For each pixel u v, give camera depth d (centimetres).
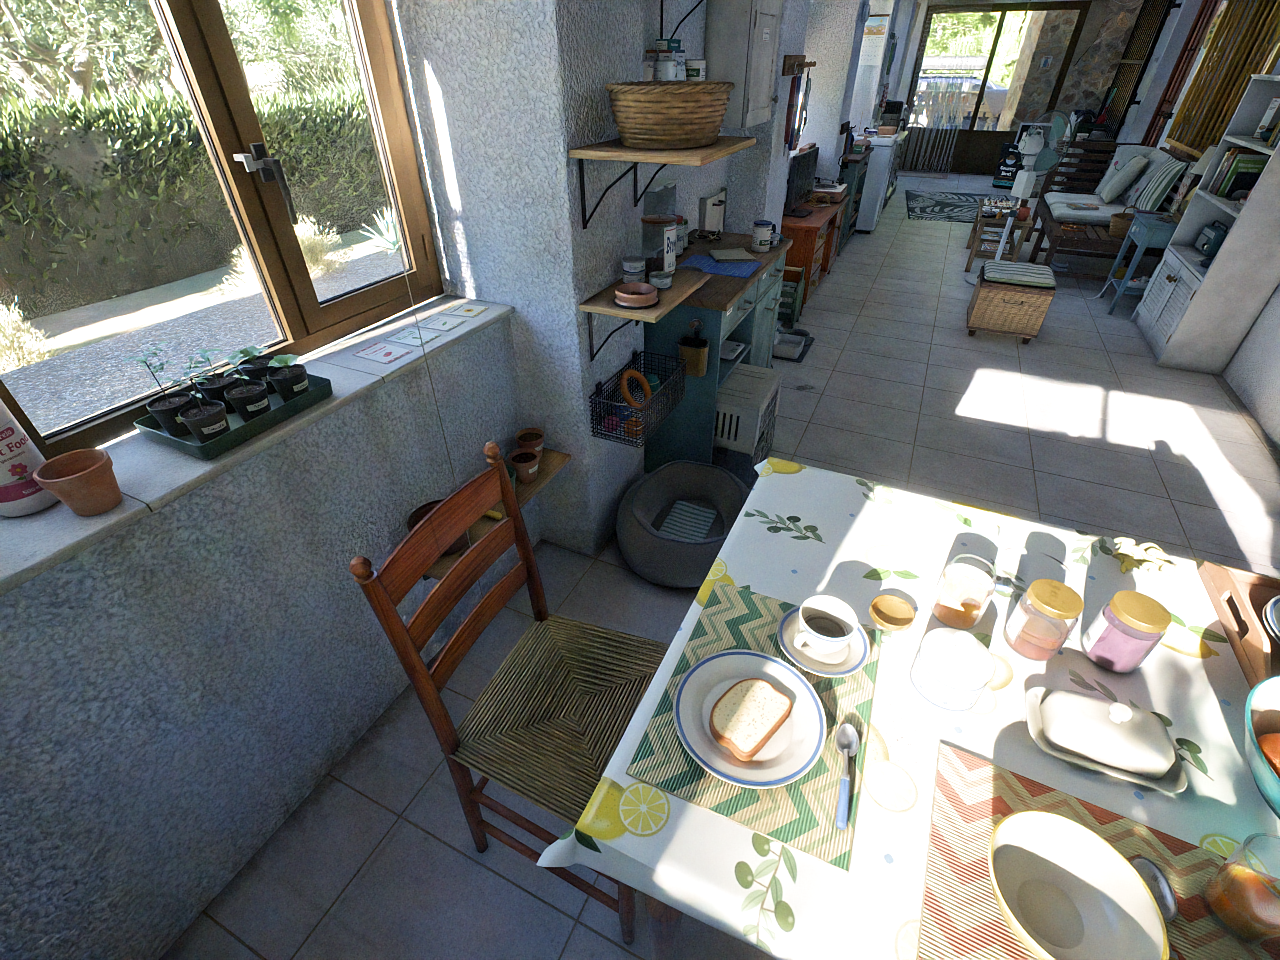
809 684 81.7
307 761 144.0
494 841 137.9
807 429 289.4
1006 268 369.1
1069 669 86.4
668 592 201.7
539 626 132.3
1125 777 71.9
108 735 100.7
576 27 131.6
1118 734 72.4
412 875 132.2
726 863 65.8
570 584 205.0
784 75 279.5
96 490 90.5
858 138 563.3
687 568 191.9
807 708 79.2
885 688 84.0
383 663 160.4
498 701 117.2
